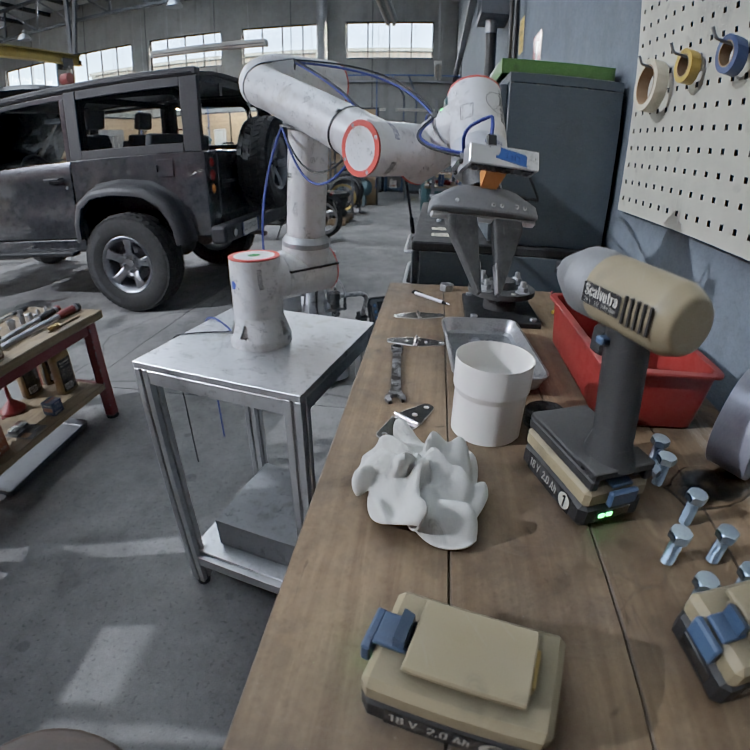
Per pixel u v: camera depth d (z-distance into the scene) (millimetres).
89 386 2043
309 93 680
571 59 1386
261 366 968
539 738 206
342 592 347
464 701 227
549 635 262
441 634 255
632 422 373
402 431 484
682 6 655
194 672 1064
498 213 574
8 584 1236
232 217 3659
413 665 237
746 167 525
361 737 246
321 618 325
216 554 1261
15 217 3448
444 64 12253
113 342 3016
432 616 267
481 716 219
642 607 324
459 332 829
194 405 2290
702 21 601
